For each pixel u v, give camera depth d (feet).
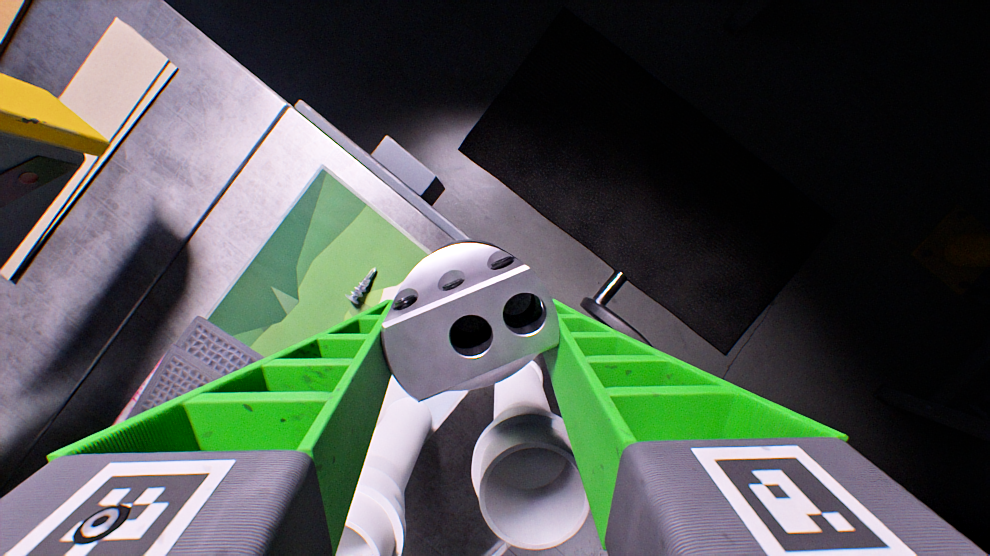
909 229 4.016
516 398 0.855
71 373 1.221
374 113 4.078
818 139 3.981
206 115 1.158
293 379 0.268
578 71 3.980
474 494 1.212
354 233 1.158
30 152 0.787
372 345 0.296
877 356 4.108
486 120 4.035
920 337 4.084
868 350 4.106
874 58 3.917
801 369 4.137
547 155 4.043
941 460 4.162
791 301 4.094
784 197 4.009
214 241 1.182
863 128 3.963
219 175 1.169
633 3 3.942
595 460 0.235
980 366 3.544
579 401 0.270
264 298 1.178
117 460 0.174
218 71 1.149
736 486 0.166
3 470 1.247
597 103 3.996
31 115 0.754
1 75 0.805
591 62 3.971
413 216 1.162
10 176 0.783
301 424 0.230
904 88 3.928
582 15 3.962
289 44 4.055
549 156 4.043
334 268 1.167
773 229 4.033
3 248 0.868
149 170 1.173
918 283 4.049
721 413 0.244
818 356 4.124
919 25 3.886
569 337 0.313
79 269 1.198
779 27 3.921
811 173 4.005
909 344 4.091
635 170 4.030
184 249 1.186
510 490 0.744
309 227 1.161
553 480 0.758
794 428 0.214
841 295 4.077
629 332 1.247
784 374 4.145
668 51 3.963
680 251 4.071
